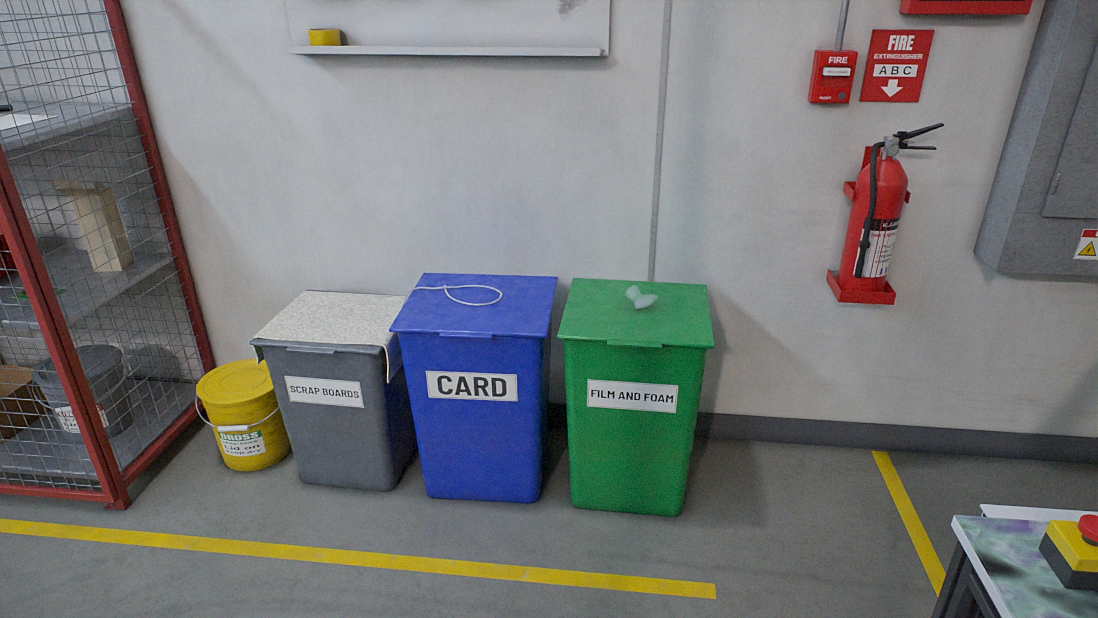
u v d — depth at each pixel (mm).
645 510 2068
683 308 1938
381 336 1955
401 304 2144
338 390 1997
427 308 1949
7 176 1657
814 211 2017
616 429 1937
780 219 2040
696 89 1906
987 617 917
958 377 2198
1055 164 1741
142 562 1927
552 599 1806
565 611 1773
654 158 2005
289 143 2119
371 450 2094
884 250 1899
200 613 1775
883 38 1787
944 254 2027
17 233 1696
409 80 1990
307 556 1941
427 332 1839
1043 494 2144
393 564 1913
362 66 1988
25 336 2562
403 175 2121
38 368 2188
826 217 2021
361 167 2126
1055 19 1666
